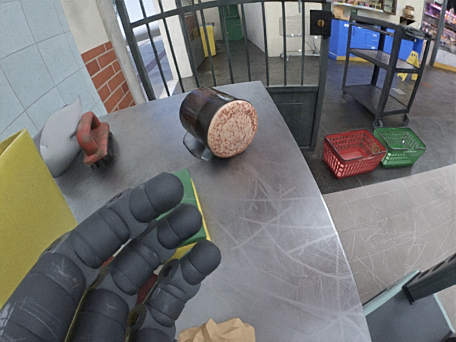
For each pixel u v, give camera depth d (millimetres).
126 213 59
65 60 436
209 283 175
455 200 970
